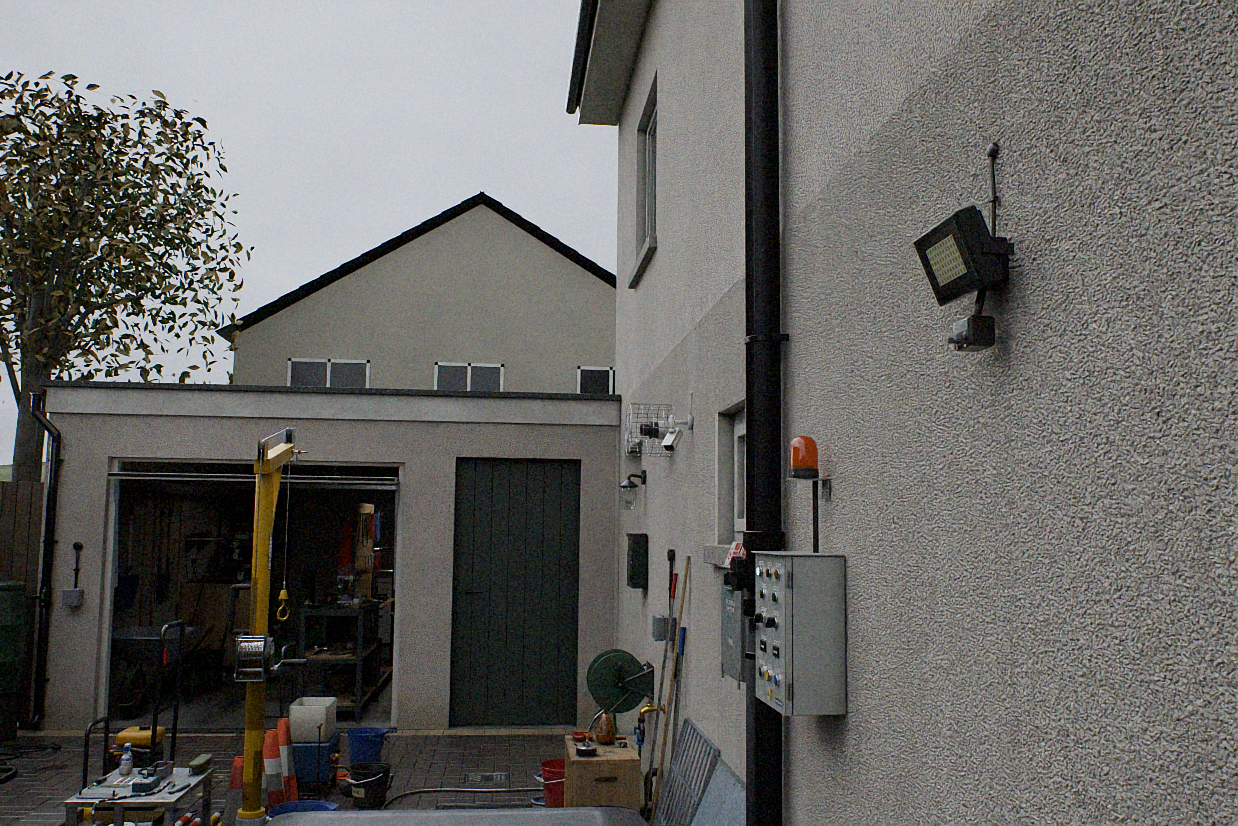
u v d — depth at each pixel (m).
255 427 7.604
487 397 7.808
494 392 7.790
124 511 8.590
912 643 2.146
